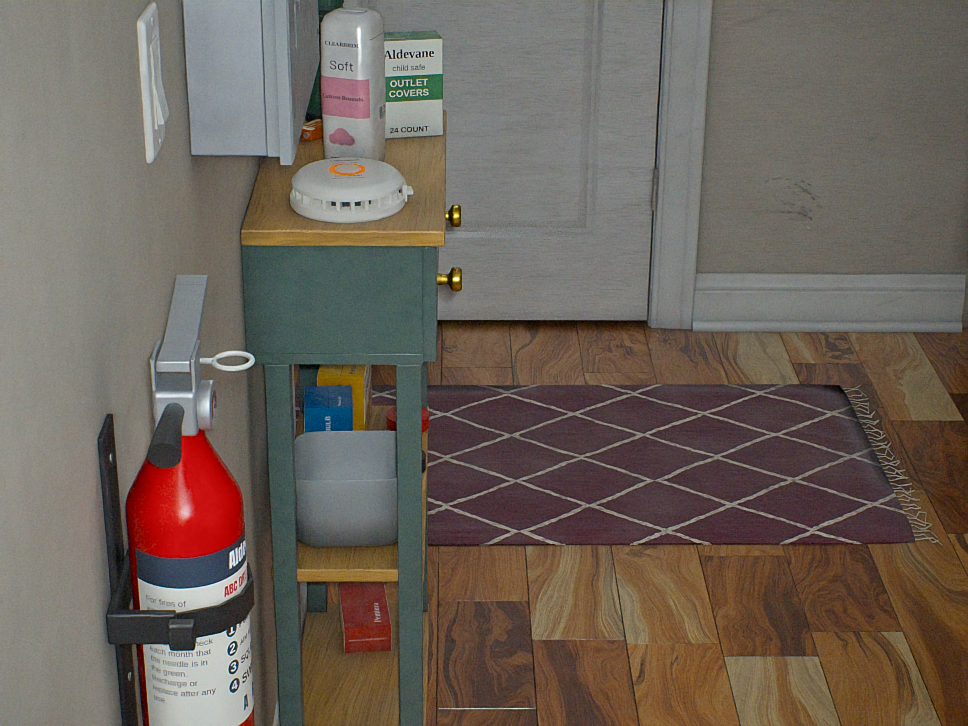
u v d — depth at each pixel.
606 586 3.038
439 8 3.754
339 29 2.148
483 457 3.456
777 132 3.875
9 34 0.982
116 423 1.300
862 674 2.808
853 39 3.794
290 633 2.281
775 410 3.658
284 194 2.166
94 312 1.218
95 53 1.219
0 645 0.966
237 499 1.263
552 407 3.660
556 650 2.860
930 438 3.557
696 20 3.758
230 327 1.970
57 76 1.102
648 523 3.228
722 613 2.965
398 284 2.089
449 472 3.399
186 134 1.639
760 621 2.944
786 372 3.834
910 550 3.158
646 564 3.105
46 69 1.072
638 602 2.993
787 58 3.808
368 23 2.147
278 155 1.665
